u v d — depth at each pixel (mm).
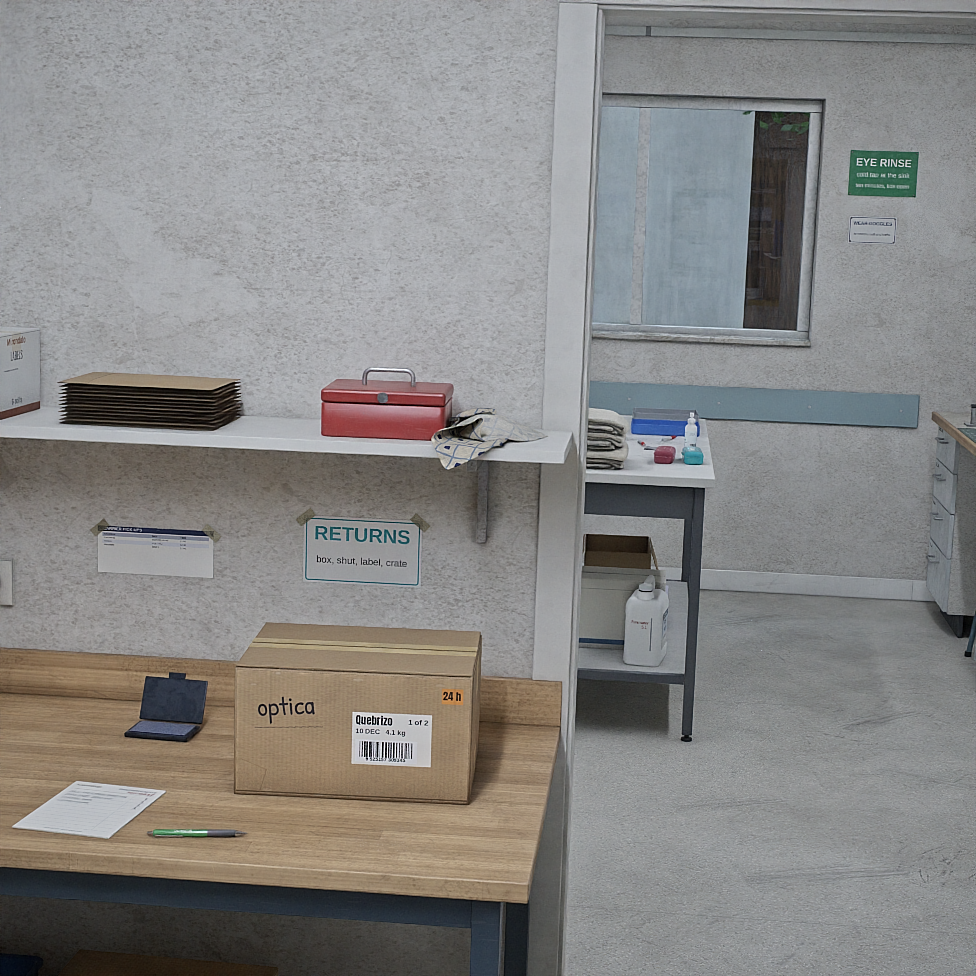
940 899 4738
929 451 8196
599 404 8294
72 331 3140
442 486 3119
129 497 3178
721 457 8294
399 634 2924
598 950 4346
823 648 7355
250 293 3098
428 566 3144
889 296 8102
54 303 3135
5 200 3114
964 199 8002
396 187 3044
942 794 5582
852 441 8223
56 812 2633
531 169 3017
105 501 3183
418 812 2692
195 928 3298
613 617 6302
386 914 2505
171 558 3187
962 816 5387
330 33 3013
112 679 3215
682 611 6936
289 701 2716
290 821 2636
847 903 4689
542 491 3091
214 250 3092
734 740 6066
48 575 3216
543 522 3099
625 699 6515
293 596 3177
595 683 6714
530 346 3065
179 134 3066
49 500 3193
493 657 3159
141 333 3128
